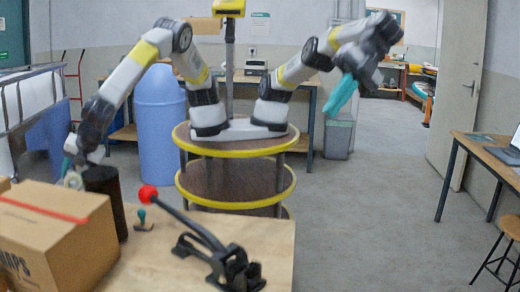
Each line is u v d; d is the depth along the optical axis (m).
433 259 1.976
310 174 3.293
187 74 1.160
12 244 0.538
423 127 5.117
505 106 2.290
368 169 3.435
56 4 3.732
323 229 2.370
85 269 0.643
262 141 1.385
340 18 3.427
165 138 2.830
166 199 2.730
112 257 0.753
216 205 1.349
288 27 3.535
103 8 3.693
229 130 1.359
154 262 0.786
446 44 3.186
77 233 0.619
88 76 4.013
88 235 0.657
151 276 0.735
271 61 3.682
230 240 0.895
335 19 3.369
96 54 3.901
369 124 5.149
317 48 1.014
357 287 1.780
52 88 1.773
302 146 3.406
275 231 0.942
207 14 3.592
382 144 4.229
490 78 2.533
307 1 3.413
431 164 3.590
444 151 3.232
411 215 2.534
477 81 2.537
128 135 3.616
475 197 2.732
